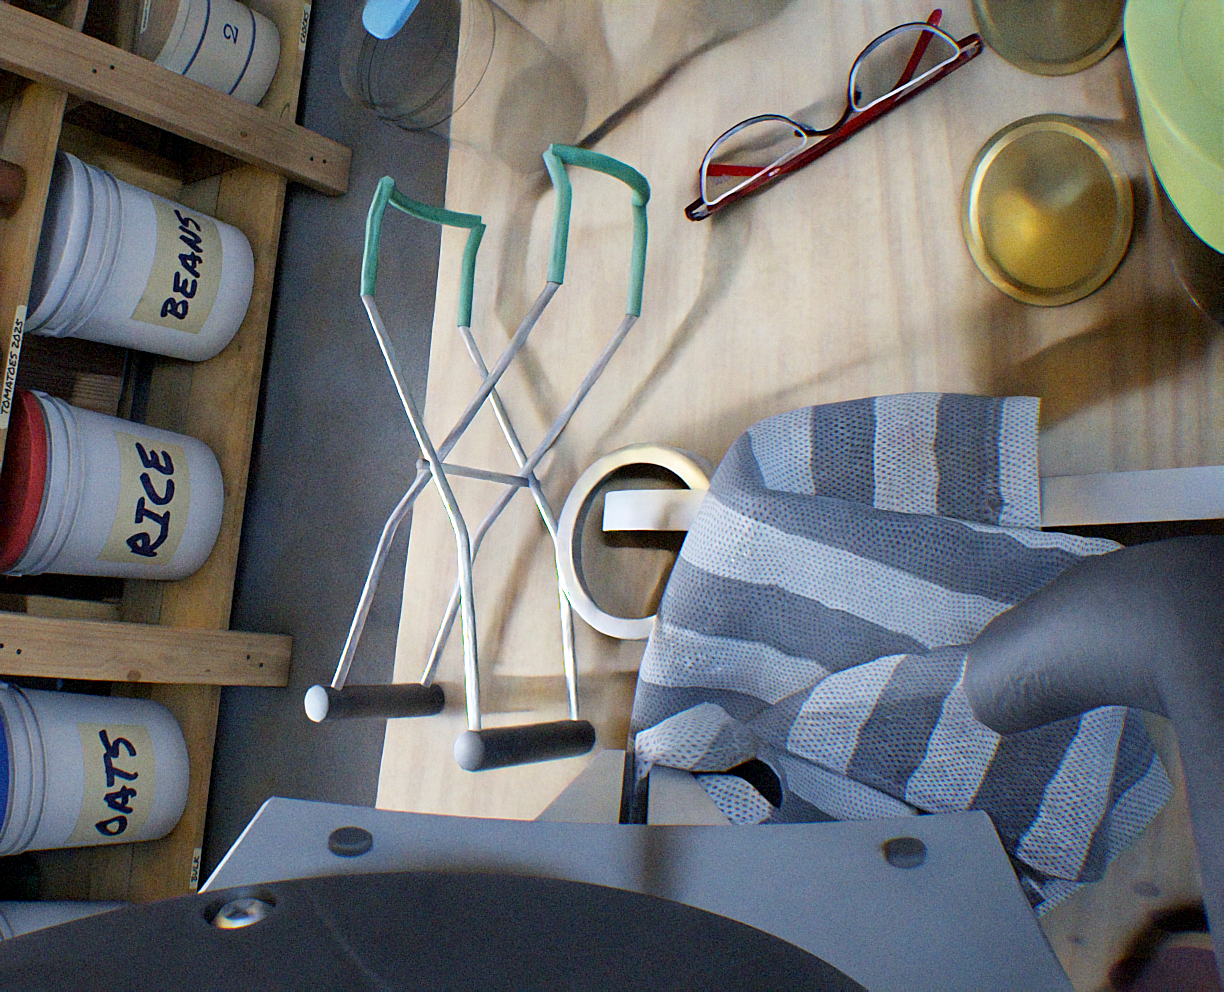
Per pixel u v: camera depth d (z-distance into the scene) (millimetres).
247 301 1875
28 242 1567
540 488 427
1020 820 229
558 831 140
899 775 261
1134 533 246
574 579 391
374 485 1739
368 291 436
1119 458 255
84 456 1637
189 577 1851
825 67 365
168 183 2124
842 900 110
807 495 288
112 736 1673
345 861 136
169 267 1760
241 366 1860
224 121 1768
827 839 125
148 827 1699
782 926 108
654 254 414
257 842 142
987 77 310
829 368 346
